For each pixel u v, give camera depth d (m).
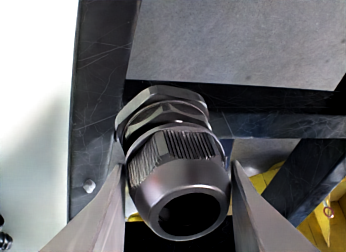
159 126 0.165
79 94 0.379
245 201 0.145
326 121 0.497
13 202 0.369
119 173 0.167
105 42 0.337
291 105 0.480
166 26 0.940
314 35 1.052
